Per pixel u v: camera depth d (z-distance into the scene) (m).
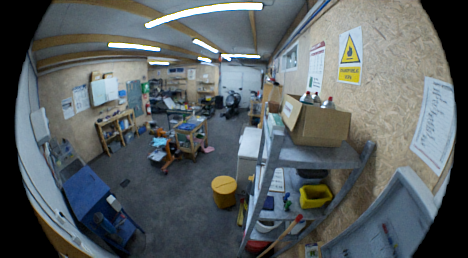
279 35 2.062
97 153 1.936
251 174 1.670
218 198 1.568
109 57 1.931
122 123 2.679
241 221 1.423
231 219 1.455
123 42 1.442
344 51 0.440
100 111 2.007
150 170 2.148
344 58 0.453
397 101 0.165
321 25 0.625
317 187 0.529
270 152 0.342
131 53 2.569
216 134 3.945
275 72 3.180
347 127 0.354
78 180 0.520
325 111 0.361
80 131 1.420
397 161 0.147
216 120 5.105
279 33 1.950
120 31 1.156
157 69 7.175
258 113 4.688
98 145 1.989
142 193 1.583
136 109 3.387
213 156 2.874
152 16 0.961
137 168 2.105
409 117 0.115
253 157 1.562
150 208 1.372
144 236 0.918
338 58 0.512
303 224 0.551
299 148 0.405
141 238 0.871
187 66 6.821
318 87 0.803
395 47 0.119
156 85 7.613
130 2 0.570
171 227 1.187
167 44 2.745
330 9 0.444
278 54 2.504
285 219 0.462
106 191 0.623
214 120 5.094
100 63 1.709
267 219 0.477
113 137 2.531
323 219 0.440
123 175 1.805
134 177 1.856
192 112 3.106
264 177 0.379
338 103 0.551
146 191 1.649
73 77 1.019
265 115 0.724
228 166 2.579
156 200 1.543
